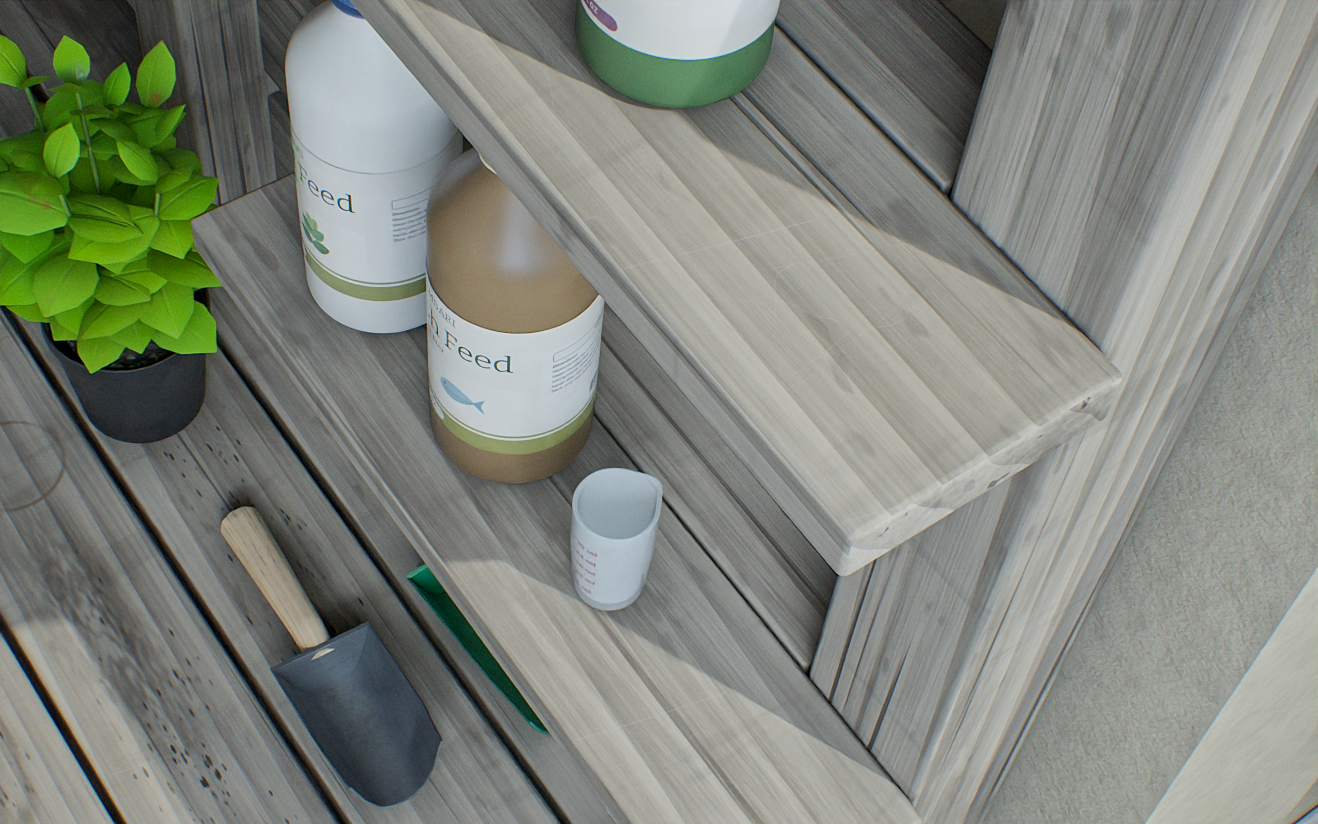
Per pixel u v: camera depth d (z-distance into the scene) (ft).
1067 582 2.346
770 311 1.848
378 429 2.929
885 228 1.915
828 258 1.889
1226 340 2.048
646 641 2.762
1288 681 2.541
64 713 3.781
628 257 1.872
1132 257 1.761
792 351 1.823
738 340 1.826
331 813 3.707
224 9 3.923
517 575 2.806
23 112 4.624
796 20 2.067
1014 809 2.966
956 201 1.948
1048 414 1.804
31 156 3.440
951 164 1.968
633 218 1.900
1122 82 1.668
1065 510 2.136
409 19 2.030
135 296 3.742
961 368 1.826
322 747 3.596
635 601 2.796
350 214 2.794
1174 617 2.393
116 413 4.021
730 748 2.679
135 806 3.685
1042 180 1.819
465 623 3.925
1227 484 2.192
